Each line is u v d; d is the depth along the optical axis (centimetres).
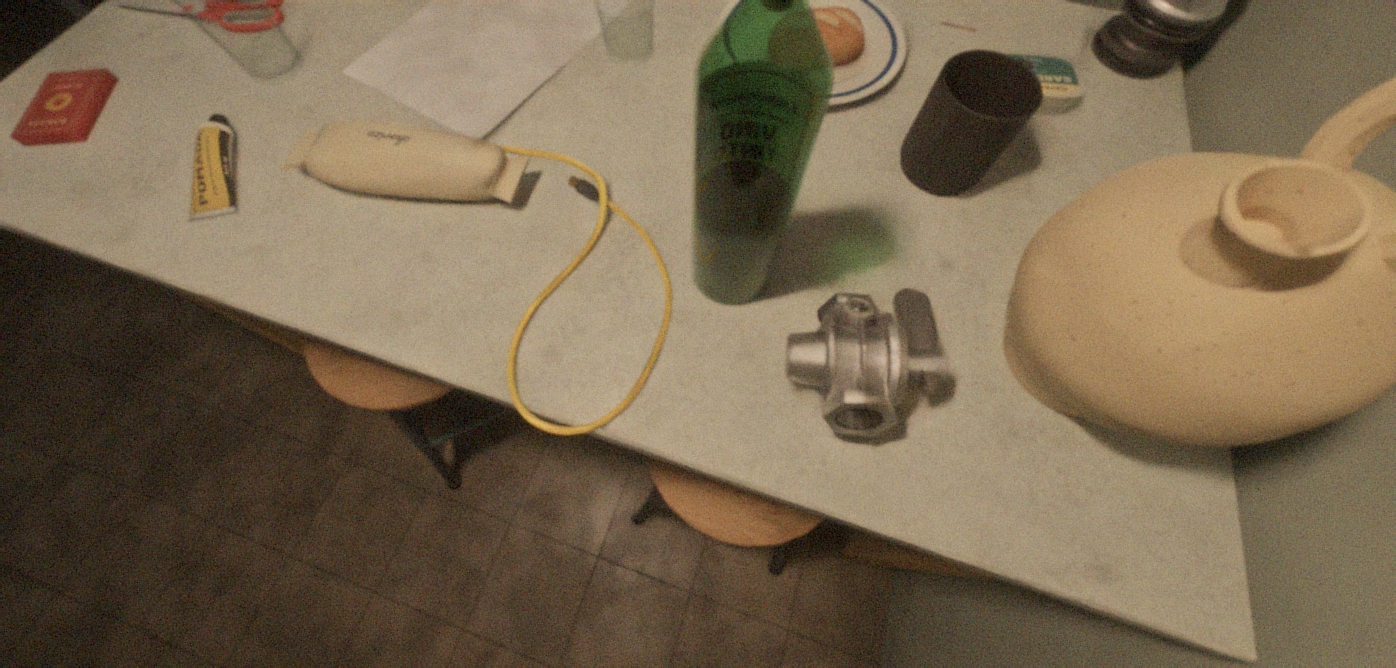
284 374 121.2
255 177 52.6
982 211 51.0
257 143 54.6
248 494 109.5
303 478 110.9
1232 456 42.8
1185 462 40.5
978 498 39.3
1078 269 31.3
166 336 125.3
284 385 120.0
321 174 49.3
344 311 46.0
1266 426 27.8
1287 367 25.6
